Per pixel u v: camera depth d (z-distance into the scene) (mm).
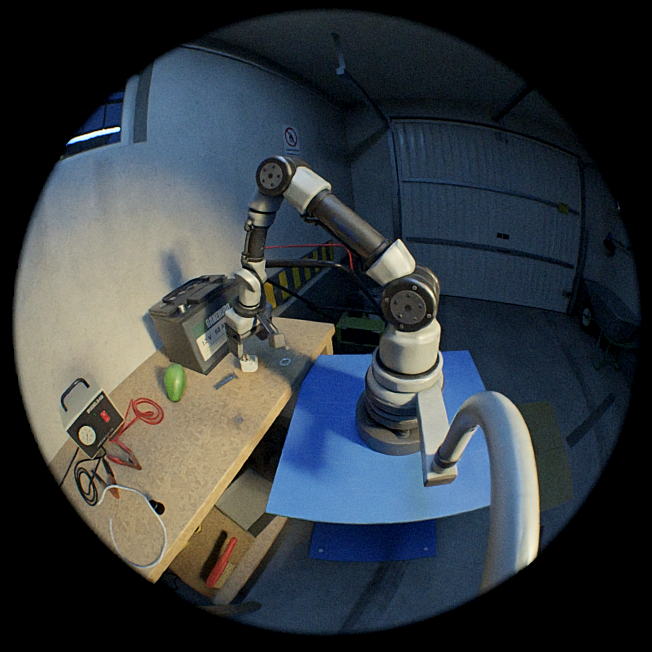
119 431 392
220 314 641
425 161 2013
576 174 1098
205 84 554
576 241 1526
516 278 2194
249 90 802
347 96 1677
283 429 1028
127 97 318
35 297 249
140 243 610
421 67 885
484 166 1749
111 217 471
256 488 797
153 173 567
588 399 939
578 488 467
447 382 538
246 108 847
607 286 1268
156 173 579
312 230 1737
